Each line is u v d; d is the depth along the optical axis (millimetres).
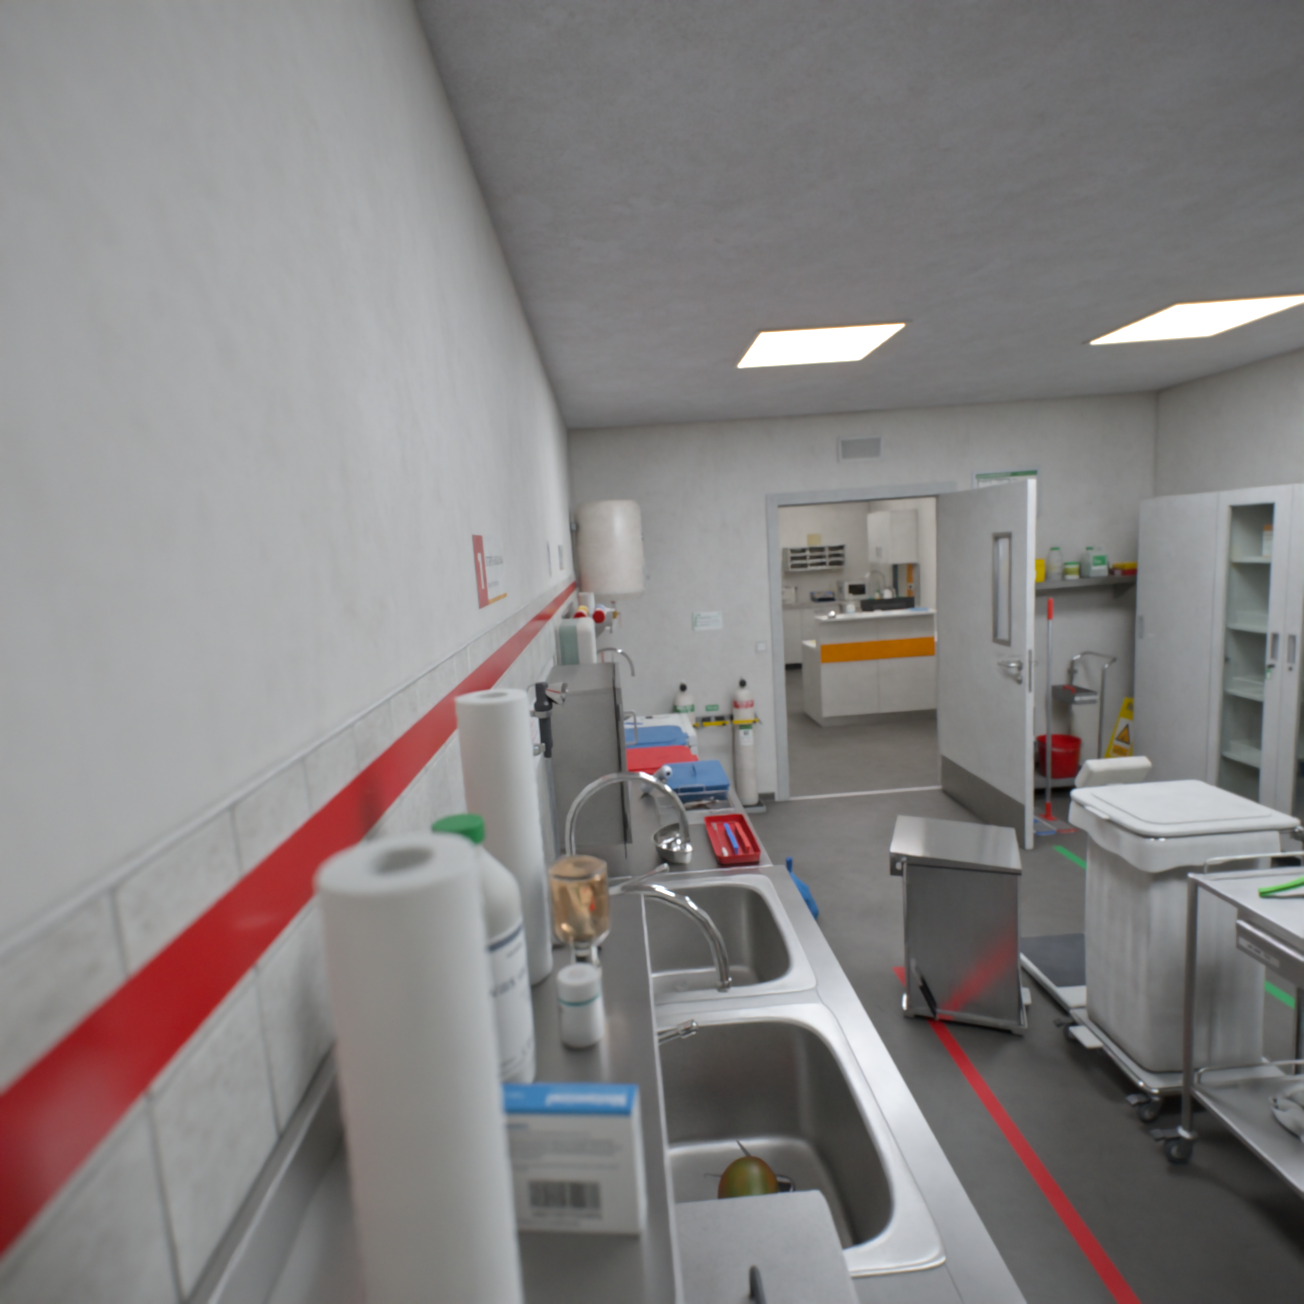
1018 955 2788
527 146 1533
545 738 1528
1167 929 2361
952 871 2821
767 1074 1534
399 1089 288
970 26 1270
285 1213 425
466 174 1506
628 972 678
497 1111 319
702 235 2026
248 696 465
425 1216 297
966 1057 2732
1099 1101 2498
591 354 3167
